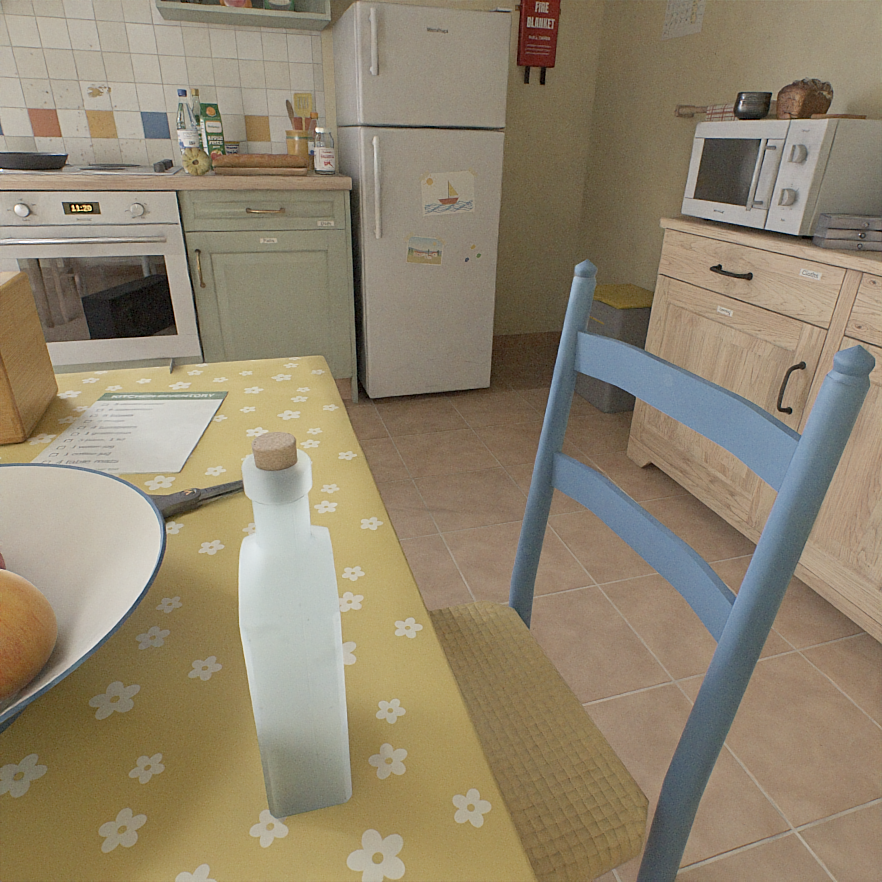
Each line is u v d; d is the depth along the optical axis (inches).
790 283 59.27
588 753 26.39
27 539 16.27
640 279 109.56
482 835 11.60
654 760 45.77
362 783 12.47
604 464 87.49
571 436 95.52
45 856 11.08
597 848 22.94
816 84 64.49
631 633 57.54
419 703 14.26
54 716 13.72
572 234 127.93
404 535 70.81
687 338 74.38
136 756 12.89
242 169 87.76
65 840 11.34
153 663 15.15
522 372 121.19
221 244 88.37
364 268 94.42
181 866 10.98
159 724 13.60
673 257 75.14
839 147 56.23
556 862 22.37
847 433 17.33
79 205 79.89
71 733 13.34
